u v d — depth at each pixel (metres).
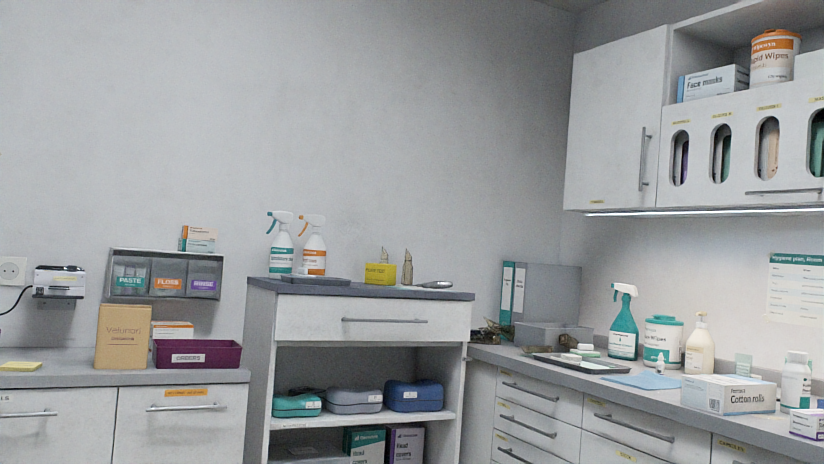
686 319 2.311
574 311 2.714
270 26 2.295
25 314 1.951
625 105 2.203
